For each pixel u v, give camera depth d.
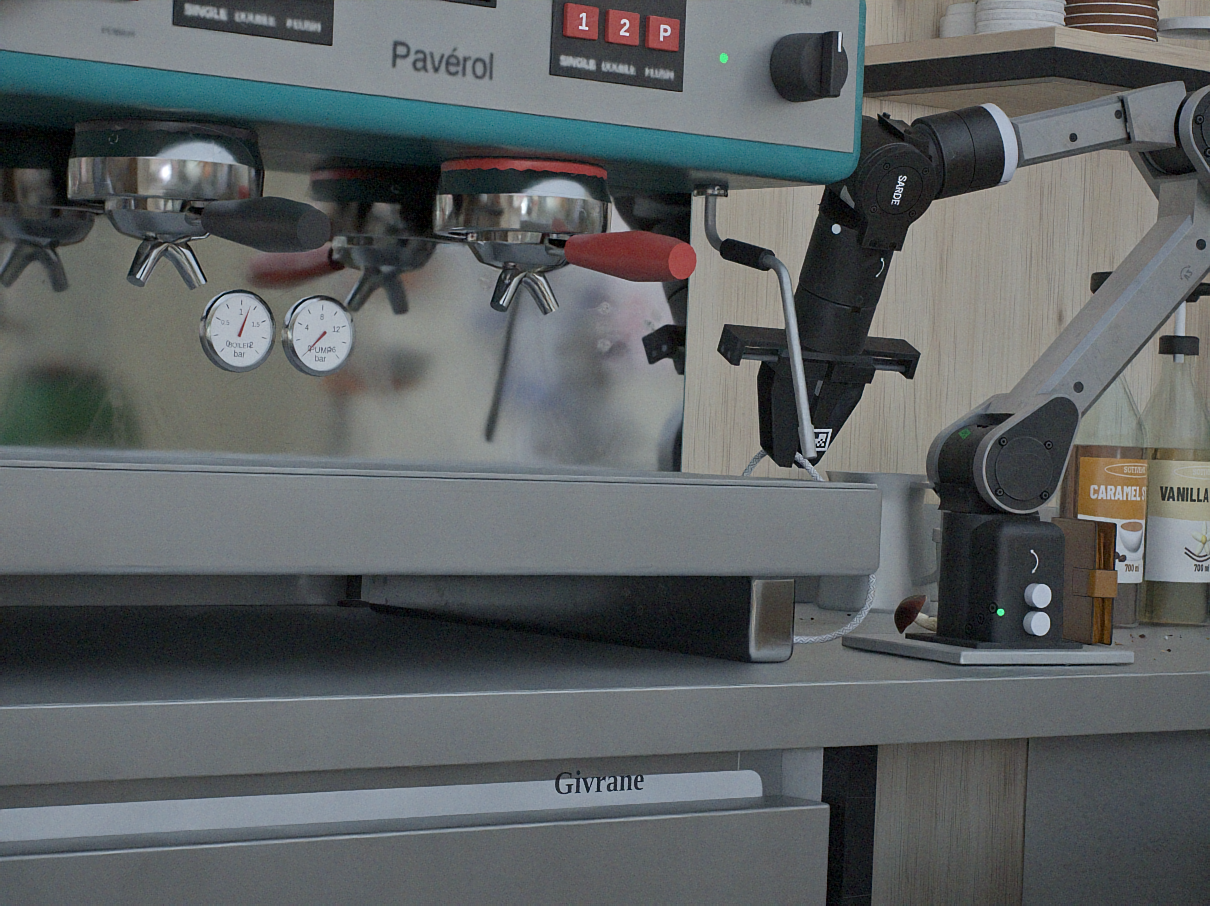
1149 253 2.112
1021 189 2.841
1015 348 2.844
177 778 1.632
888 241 2.039
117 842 1.575
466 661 1.865
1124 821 2.768
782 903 1.844
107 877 1.550
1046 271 2.866
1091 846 2.799
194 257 1.748
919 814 2.785
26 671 1.671
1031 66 2.522
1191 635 2.423
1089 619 2.243
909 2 2.742
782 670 1.896
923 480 2.578
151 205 1.711
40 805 1.581
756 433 2.644
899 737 1.862
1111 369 2.087
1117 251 2.928
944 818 2.806
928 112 2.762
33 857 1.524
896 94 2.679
